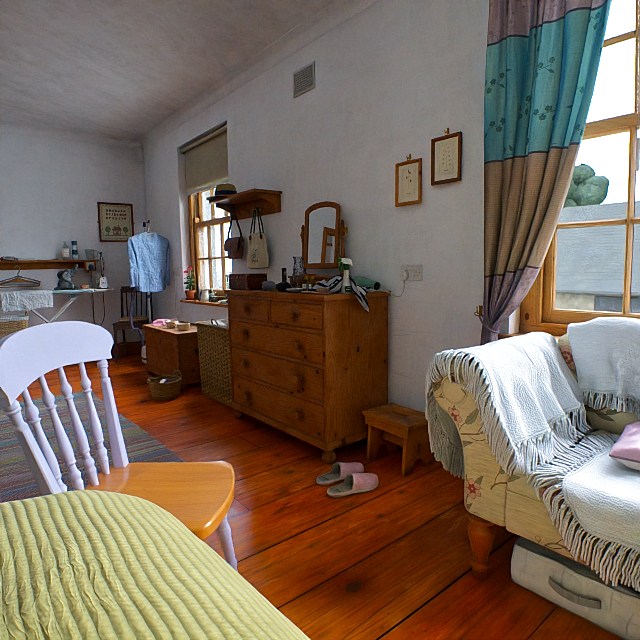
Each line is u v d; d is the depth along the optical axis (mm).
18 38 2906
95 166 5196
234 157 3838
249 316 2892
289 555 1646
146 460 2485
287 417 2658
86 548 466
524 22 1808
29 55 3153
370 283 2561
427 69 2281
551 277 2009
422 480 2209
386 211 2585
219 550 1680
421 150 2359
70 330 1261
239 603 414
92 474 1219
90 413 1286
